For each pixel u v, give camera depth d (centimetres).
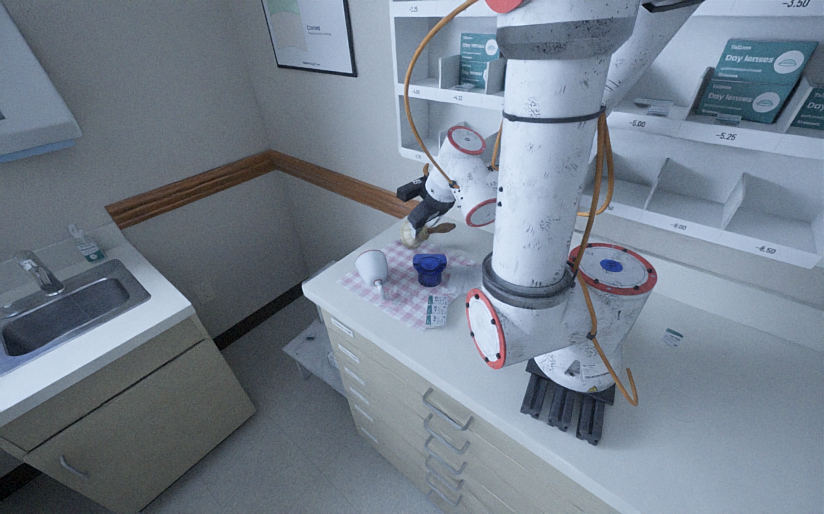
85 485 97.1
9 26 83.5
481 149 63.8
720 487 47.8
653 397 58.6
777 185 57.2
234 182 152.0
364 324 73.9
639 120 54.3
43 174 106.0
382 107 105.0
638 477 49.1
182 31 119.9
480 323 48.6
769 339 67.3
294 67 120.0
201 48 126.0
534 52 28.0
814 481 48.0
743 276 67.7
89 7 101.0
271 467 134.0
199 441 123.2
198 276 156.2
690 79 57.4
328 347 148.8
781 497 46.7
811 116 48.0
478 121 85.7
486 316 45.8
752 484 48.0
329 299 80.5
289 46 116.2
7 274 106.4
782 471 49.1
